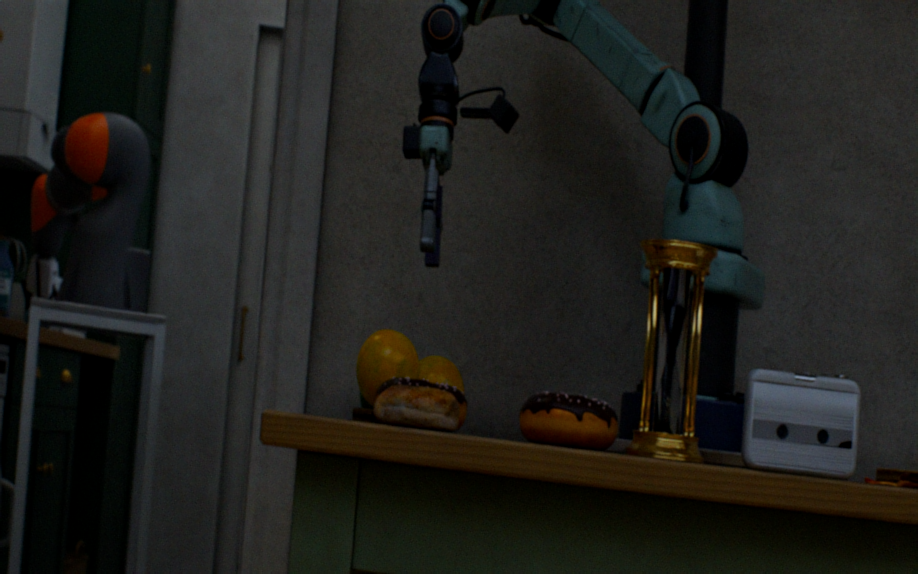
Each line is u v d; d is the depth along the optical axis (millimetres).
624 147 2162
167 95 6648
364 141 2168
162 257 6606
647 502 1599
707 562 1595
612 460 1563
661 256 1618
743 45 2168
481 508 1602
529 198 2160
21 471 4172
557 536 1599
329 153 2168
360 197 2164
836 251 2148
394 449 1567
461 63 2173
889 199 2151
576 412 1605
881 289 2144
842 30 2167
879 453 2130
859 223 2150
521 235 2157
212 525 6532
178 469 6550
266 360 2136
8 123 5678
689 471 1561
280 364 2131
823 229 2150
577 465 1563
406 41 2176
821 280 2146
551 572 1597
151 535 6535
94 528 6012
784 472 1617
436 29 1844
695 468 1561
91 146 4387
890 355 2138
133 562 4654
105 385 6045
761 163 2157
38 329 4199
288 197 2150
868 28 2166
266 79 6697
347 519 1599
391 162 2166
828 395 1617
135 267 4446
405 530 1602
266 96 6693
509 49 2173
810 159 2156
